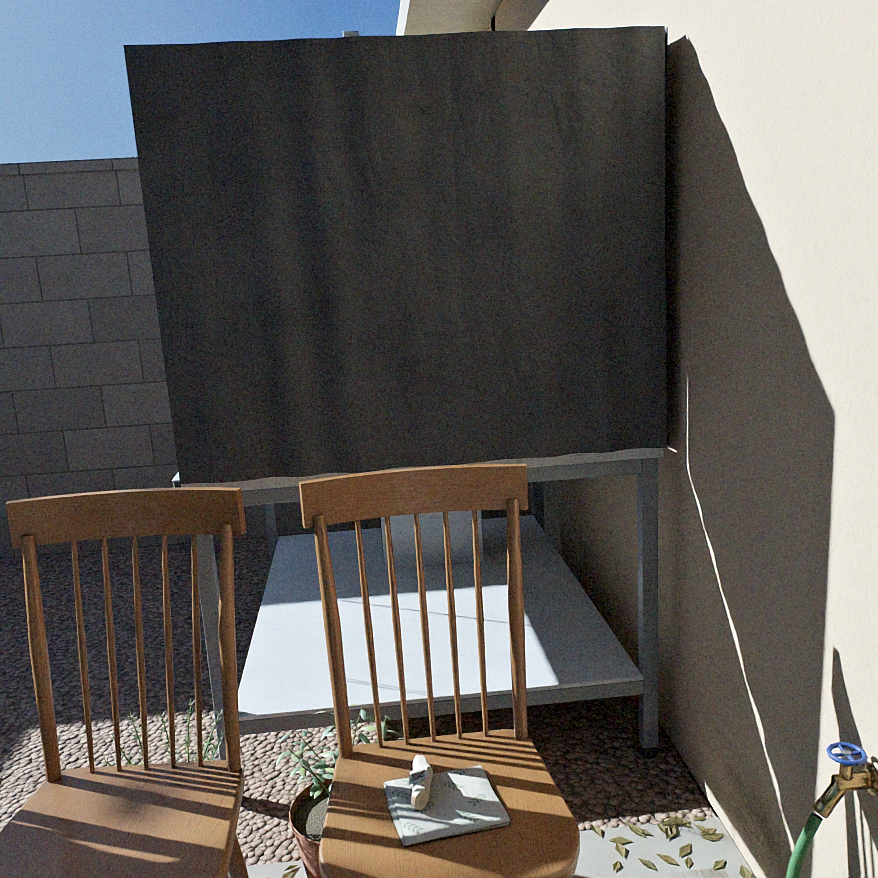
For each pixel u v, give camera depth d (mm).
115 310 4021
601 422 2083
